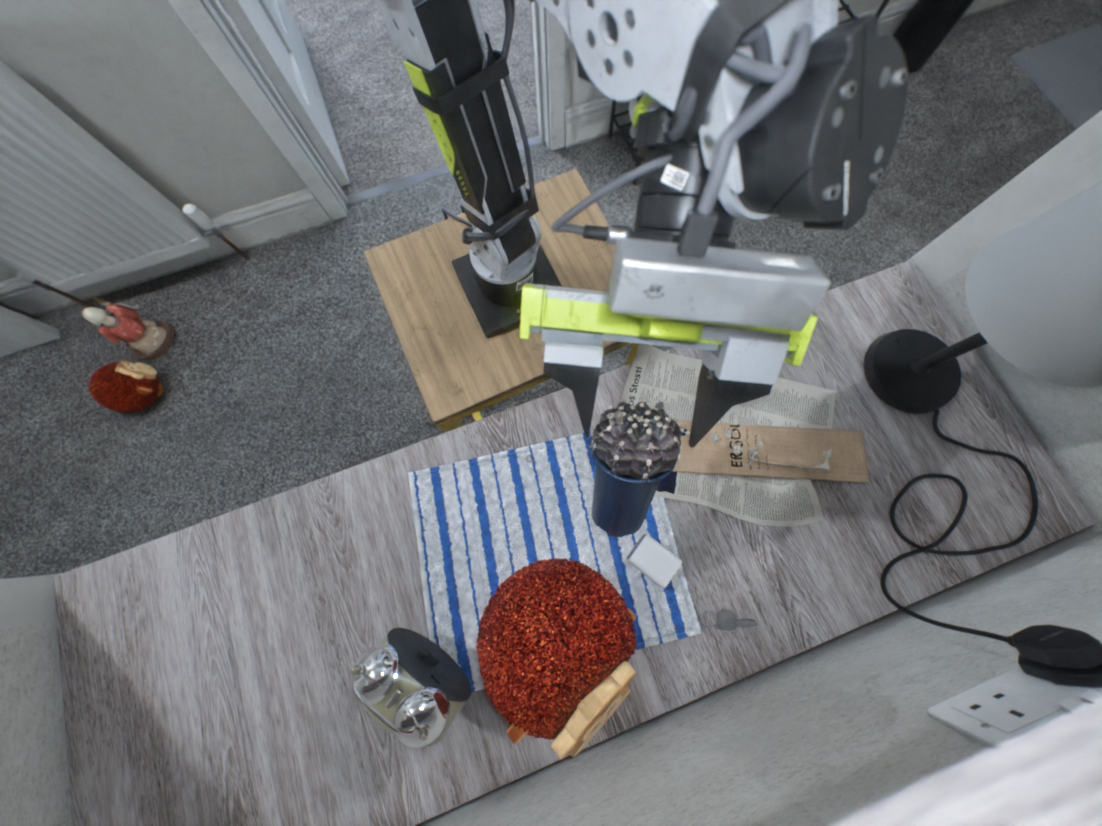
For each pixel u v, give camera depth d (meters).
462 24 0.336
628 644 0.413
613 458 0.296
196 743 0.493
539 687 0.377
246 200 1.452
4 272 1.385
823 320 0.618
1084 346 0.359
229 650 0.517
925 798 0.088
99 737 0.496
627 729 0.493
